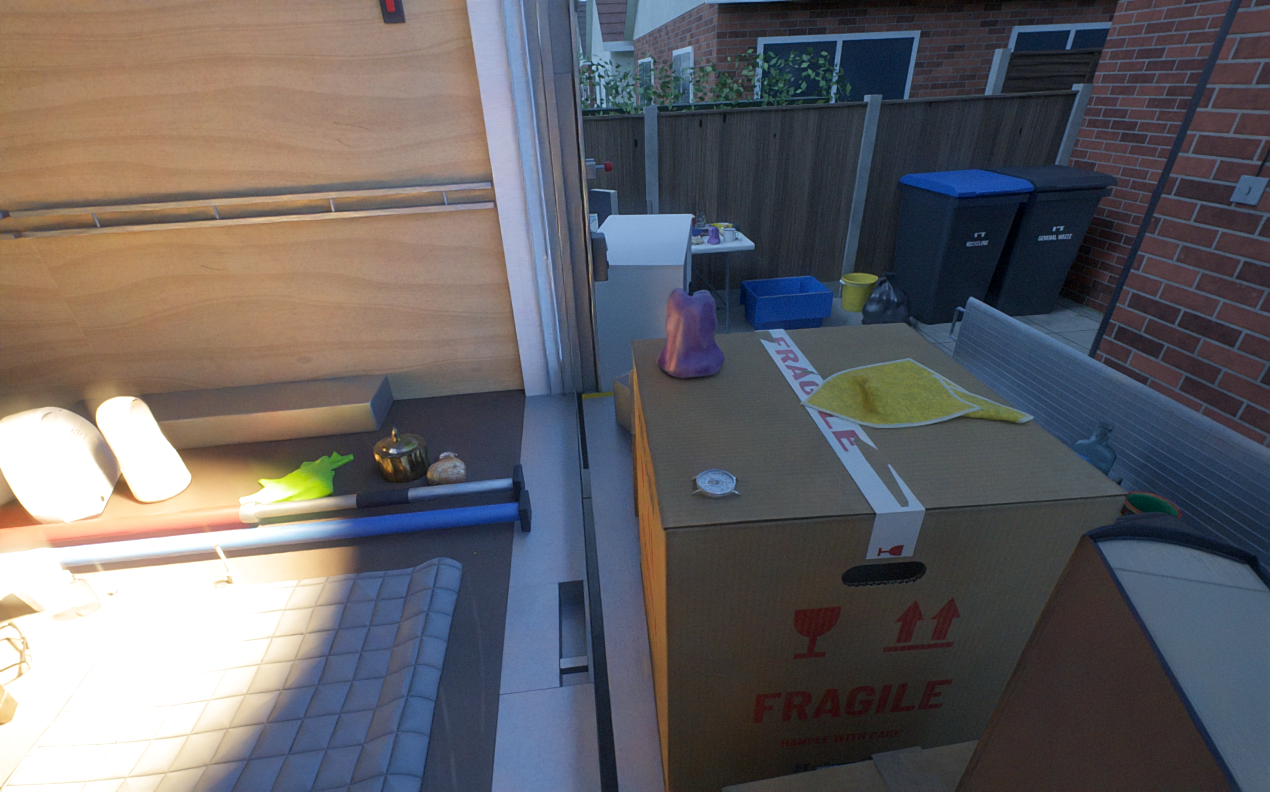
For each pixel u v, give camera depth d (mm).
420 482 1457
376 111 1444
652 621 872
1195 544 308
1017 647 658
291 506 1319
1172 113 3812
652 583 799
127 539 1314
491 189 1566
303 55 1370
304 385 1748
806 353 853
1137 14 3979
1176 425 1181
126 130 1405
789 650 637
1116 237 4281
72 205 1473
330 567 1208
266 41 1348
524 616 1075
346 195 1506
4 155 1403
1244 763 211
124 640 1025
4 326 1602
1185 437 1166
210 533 1239
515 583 1148
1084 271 4575
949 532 559
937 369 790
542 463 1507
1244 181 1941
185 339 1677
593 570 2341
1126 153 4147
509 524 1303
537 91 1415
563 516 1319
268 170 1483
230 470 1540
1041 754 332
